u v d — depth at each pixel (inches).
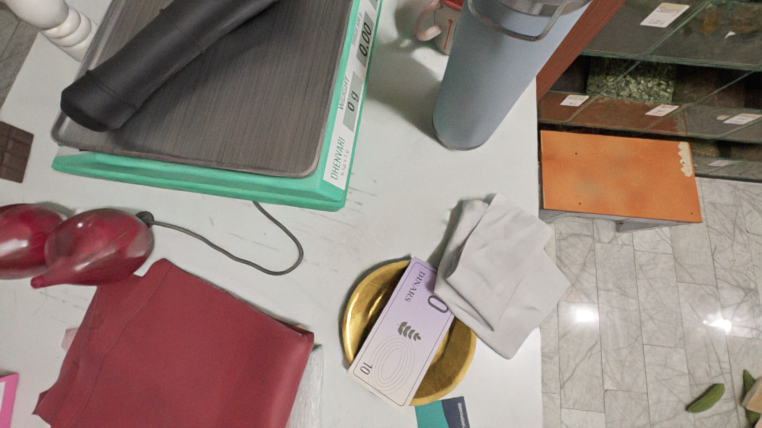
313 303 12.58
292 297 12.65
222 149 9.50
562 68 29.55
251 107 9.87
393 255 13.07
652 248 50.19
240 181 10.61
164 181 12.14
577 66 36.35
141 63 8.76
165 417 10.32
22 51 61.00
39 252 11.14
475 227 12.54
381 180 13.95
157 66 9.01
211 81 10.13
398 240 13.23
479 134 12.27
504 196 13.22
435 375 11.57
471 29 7.95
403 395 11.00
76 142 9.57
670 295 48.28
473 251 12.02
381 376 11.16
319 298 12.63
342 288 12.73
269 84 10.09
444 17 13.14
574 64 36.18
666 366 45.66
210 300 11.82
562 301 48.15
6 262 10.49
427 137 14.49
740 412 44.03
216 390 10.59
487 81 9.00
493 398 11.65
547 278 12.83
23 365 12.03
